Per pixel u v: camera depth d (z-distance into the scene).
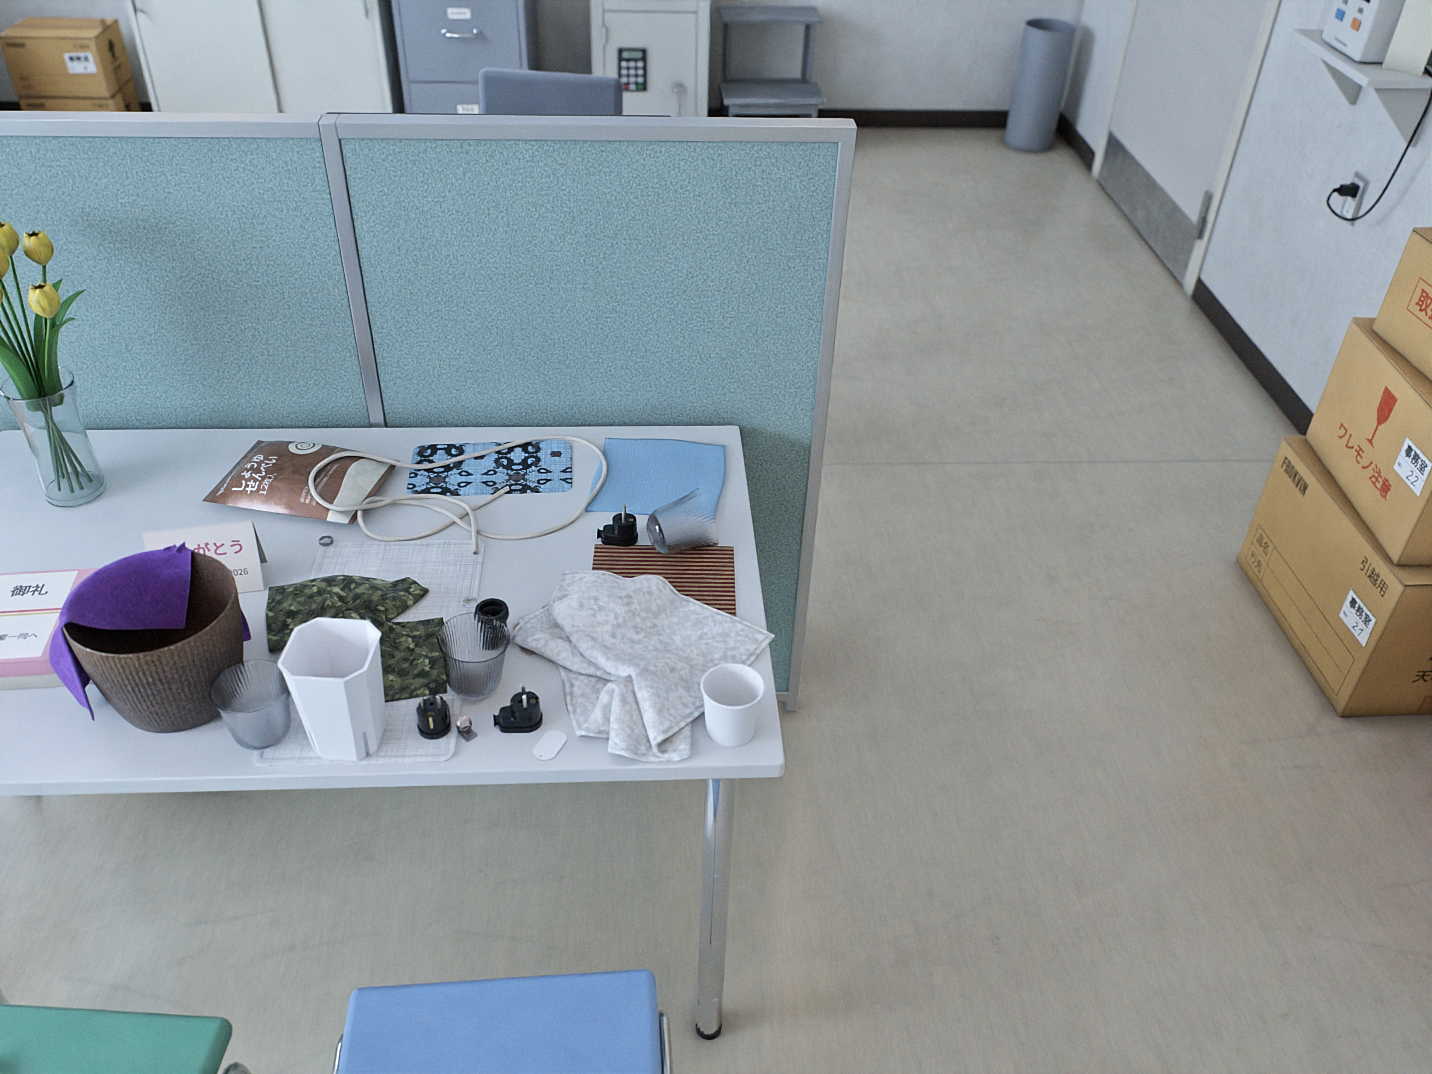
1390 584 2.334
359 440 1.966
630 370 1.973
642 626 1.606
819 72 5.086
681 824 2.247
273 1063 1.864
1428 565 2.336
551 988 1.504
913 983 2.002
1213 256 3.880
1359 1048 1.934
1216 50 3.826
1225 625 2.732
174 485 1.855
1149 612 2.760
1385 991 2.015
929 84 5.143
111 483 1.854
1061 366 3.640
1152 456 3.268
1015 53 5.083
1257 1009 1.983
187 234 1.790
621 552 1.753
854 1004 1.970
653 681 1.478
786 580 2.269
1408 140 2.862
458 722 1.455
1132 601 2.788
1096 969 2.033
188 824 2.216
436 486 1.870
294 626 1.605
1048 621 2.725
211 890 2.106
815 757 2.386
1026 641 2.671
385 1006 1.479
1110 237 4.396
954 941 2.067
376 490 1.830
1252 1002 1.993
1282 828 2.280
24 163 1.712
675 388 1.999
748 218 1.823
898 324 3.822
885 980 2.005
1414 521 2.275
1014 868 2.190
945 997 1.984
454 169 1.752
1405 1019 1.976
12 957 1.993
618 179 1.775
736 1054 1.896
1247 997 1.999
